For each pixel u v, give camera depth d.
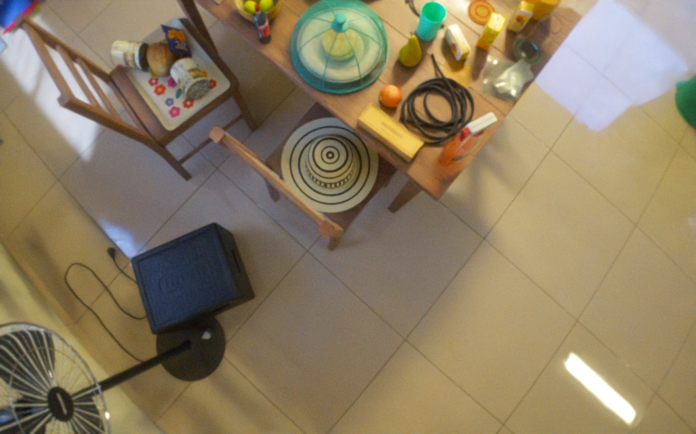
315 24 1.141
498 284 1.743
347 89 1.120
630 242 1.792
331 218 1.341
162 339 1.649
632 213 1.823
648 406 1.623
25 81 1.926
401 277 1.744
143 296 1.448
